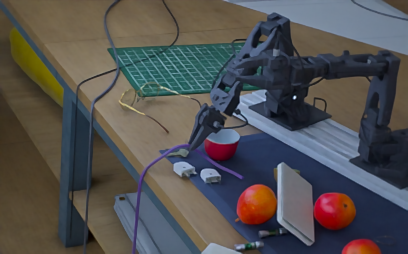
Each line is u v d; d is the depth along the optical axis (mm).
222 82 1931
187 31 2646
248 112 2140
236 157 1998
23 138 3292
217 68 2420
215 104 1915
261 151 2034
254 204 1713
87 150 2602
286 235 1743
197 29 2669
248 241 1712
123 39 2543
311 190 1841
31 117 3023
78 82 2263
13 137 3291
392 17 2935
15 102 3109
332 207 1732
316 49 2622
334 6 2974
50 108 3095
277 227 1765
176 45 2534
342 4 3001
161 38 2578
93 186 2675
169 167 1932
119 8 2760
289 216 1704
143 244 2359
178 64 2418
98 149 2875
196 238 1731
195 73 2376
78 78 2284
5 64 3378
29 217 2845
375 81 1833
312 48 2626
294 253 1691
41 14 2651
